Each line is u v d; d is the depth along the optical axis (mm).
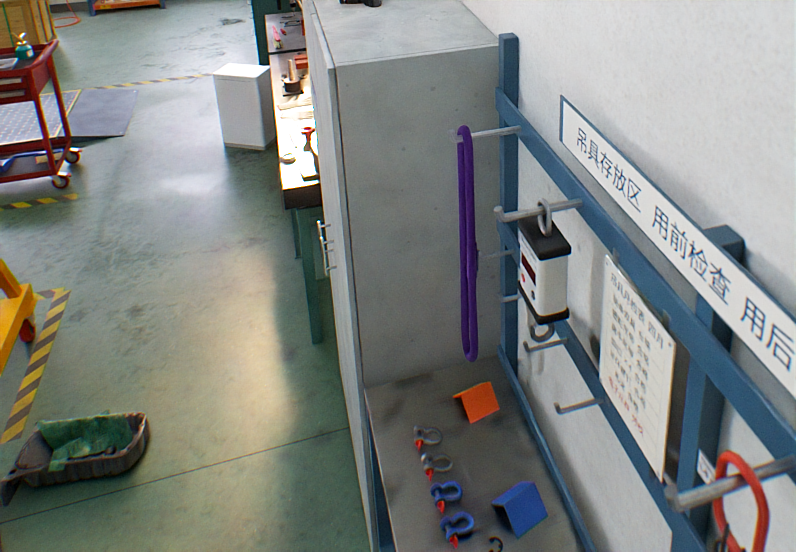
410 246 1897
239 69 4965
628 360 1197
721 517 845
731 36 915
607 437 1464
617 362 1241
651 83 1124
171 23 7790
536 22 1578
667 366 1069
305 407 2927
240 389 3020
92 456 2597
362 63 1692
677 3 1026
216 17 7969
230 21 7823
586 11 1323
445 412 1859
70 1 8255
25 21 6464
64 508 2530
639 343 1150
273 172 4726
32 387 3046
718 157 973
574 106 1429
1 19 6412
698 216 1038
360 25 1957
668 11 1052
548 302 1307
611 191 1208
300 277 3706
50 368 3147
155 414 2906
